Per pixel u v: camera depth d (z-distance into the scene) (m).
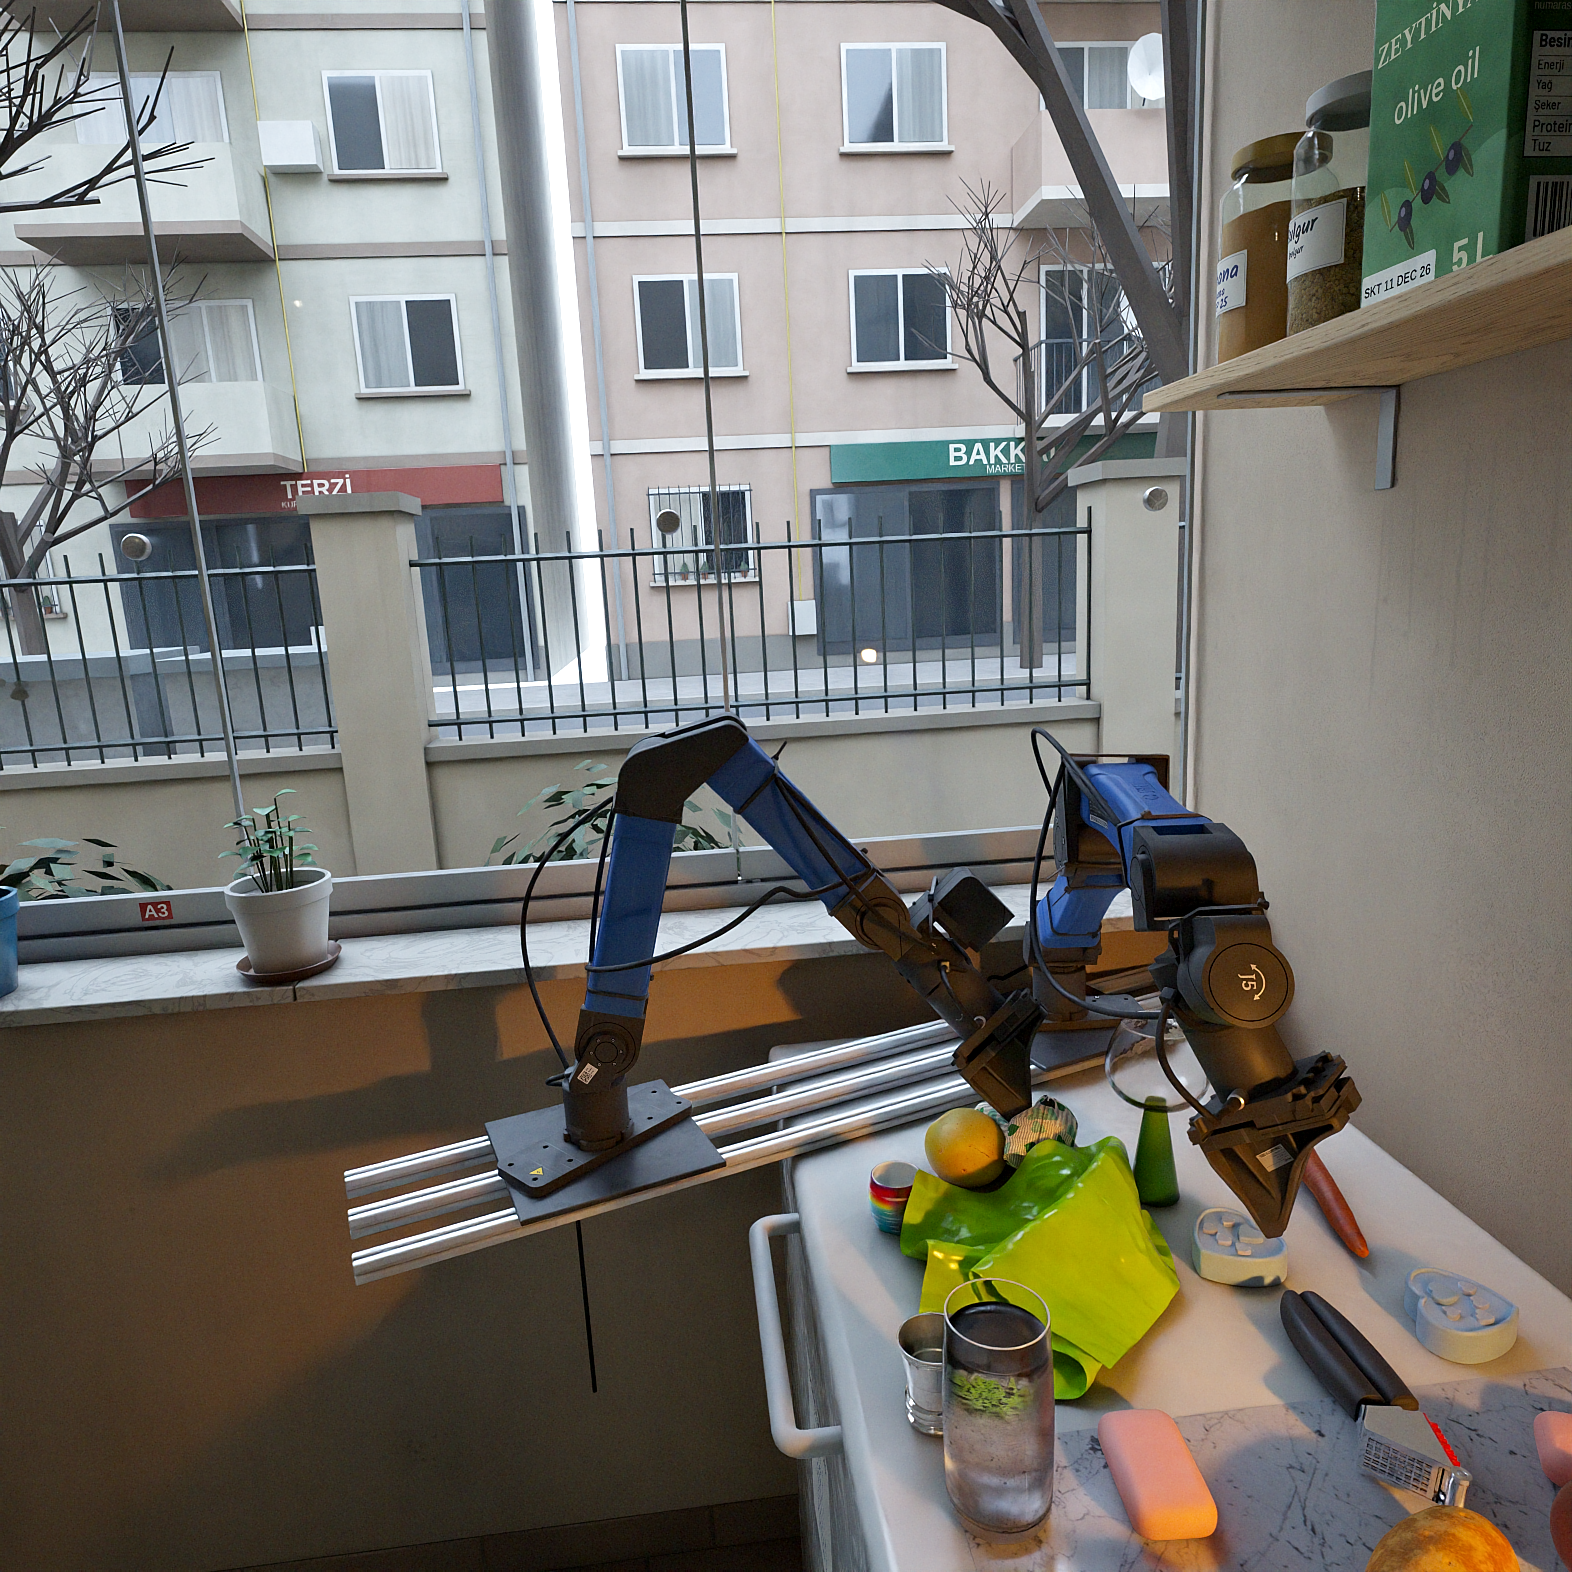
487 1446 1.511
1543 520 0.896
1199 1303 0.824
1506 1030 0.978
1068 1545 0.627
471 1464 1.514
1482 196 0.732
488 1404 1.498
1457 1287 0.795
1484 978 1.001
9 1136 1.352
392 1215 0.973
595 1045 0.996
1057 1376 0.754
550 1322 1.483
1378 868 1.144
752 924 1.401
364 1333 1.457
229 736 1.390
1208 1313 0.813
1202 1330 0.795
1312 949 1.277
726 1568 1.548
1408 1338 0.777
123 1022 1.339
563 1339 1.491
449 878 1.450
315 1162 1.402
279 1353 1.450
